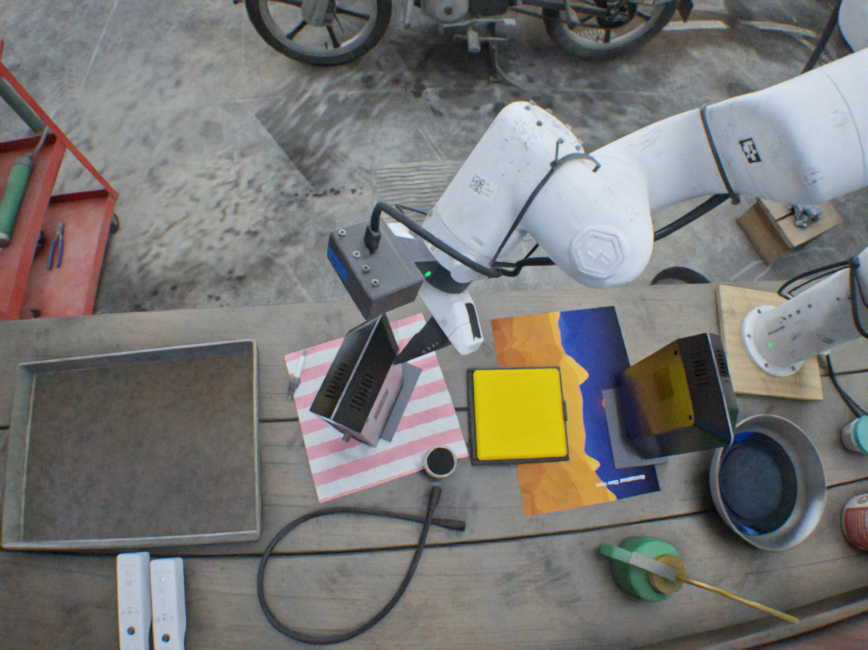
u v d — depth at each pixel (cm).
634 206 30.5
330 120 190.2
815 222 162.2
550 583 60.5
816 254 180.9
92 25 210.2
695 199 186.1
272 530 61.1
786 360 67.4
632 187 32.8
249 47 204.7
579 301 74.9
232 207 174.0
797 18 242.1
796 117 24.4
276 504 62.3
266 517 61.7
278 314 71.7
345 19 213.4
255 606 57.6
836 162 24.0
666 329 74.0
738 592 60.5
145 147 182.7
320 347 70.2
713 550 62.5
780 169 27.1
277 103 192.8
